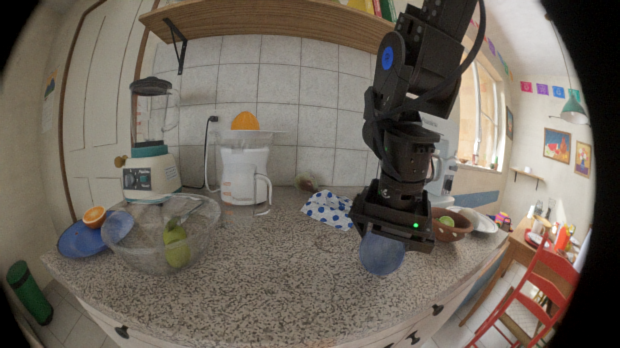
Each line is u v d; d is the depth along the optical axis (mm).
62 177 443
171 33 351
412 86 113
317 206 411
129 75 456
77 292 80
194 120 545
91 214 209
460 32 57
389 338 236
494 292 575
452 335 479
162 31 346
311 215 405
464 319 500
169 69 475
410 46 92
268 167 625
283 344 120
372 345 229
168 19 293
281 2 314
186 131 550
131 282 145
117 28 344
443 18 56
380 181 185
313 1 305
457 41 66
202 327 123
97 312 133
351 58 555
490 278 746
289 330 135
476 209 952
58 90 293
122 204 360
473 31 526
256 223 362
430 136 120
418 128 144
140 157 356
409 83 104
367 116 157
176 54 428
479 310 526
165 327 107
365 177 687
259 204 462
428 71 95
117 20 323
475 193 869
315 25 425
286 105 578
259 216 396
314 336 128
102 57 372
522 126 690
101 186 543
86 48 305
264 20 404
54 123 343
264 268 230
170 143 551
